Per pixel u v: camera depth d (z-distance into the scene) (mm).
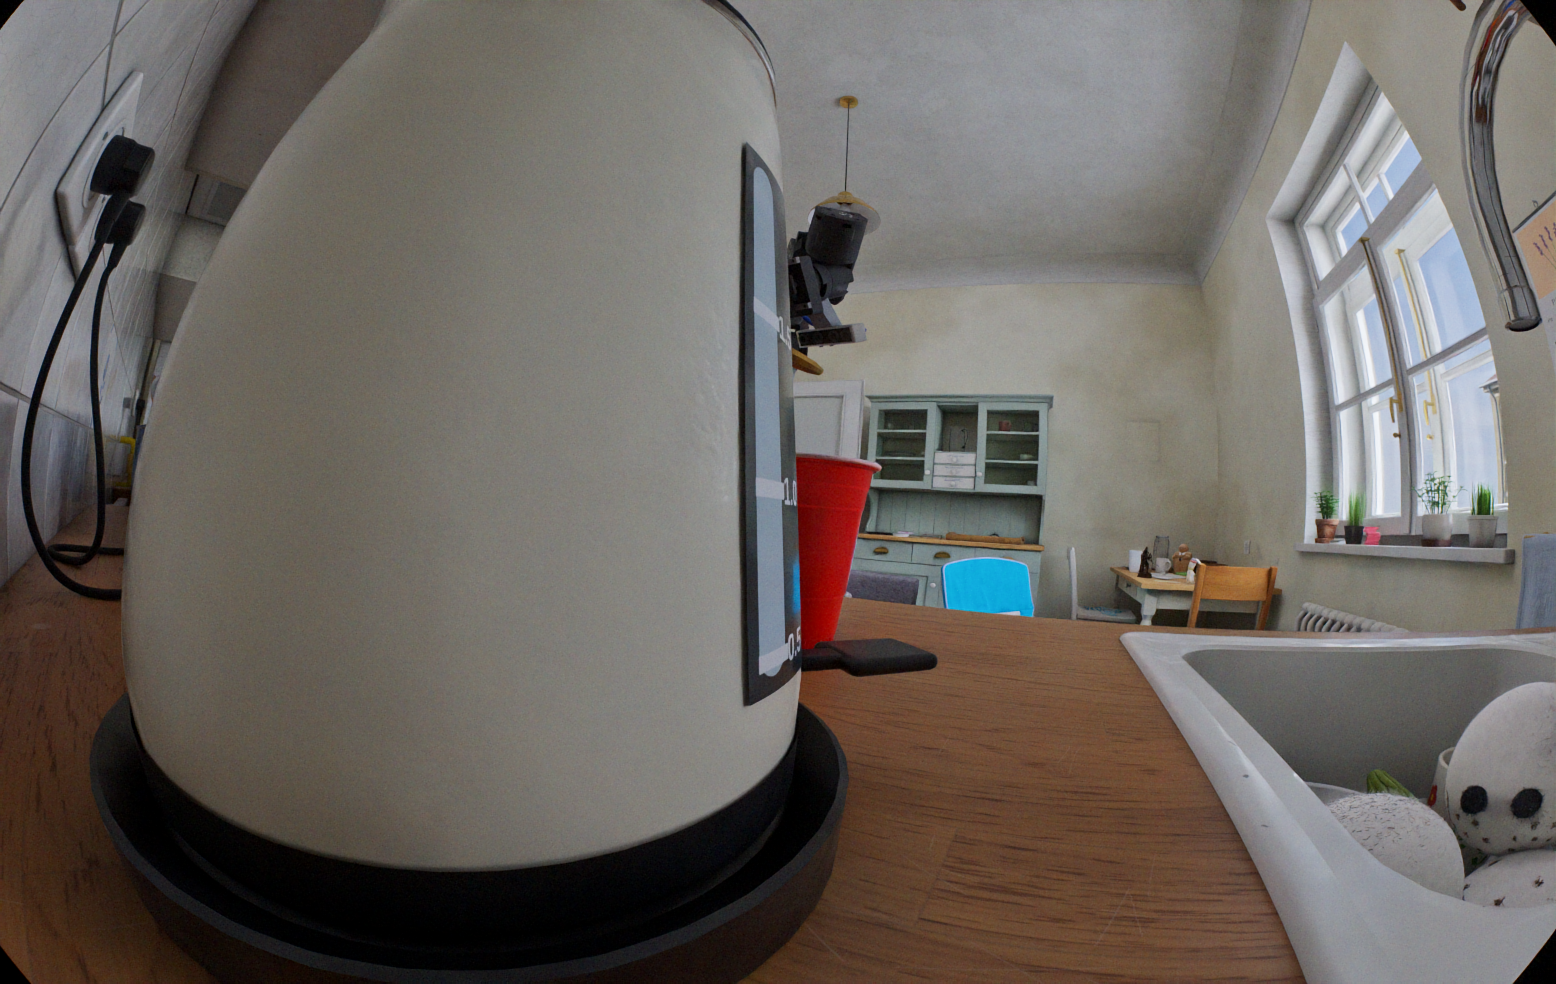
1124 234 2853
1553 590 286
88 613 113
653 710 62
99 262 183
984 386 3699
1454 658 179
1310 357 1641
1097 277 3334
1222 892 62
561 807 52
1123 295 3251
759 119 96
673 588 67
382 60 52
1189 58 1259
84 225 111
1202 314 2970
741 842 74
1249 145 1577
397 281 50
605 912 53
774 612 85
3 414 84
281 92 315
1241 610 1890
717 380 77
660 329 69
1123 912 65
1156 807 105
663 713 63
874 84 1946
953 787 131
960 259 3662
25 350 96
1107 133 1943
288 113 354
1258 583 1606
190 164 371
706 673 70
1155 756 138
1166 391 3092
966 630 366
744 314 84
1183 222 2514
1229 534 2603
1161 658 261
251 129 357
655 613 64
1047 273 3503
